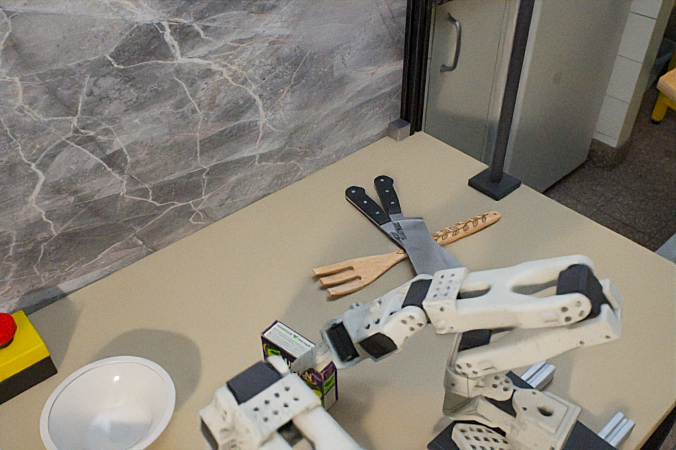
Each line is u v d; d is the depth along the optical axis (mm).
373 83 1026
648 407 684
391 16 979
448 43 1521
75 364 732
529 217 939
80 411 651
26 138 683
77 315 792
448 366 568
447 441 624
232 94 843
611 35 1968
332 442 401
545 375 692
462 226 901
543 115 1906
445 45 1516
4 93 645
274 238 905
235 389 425
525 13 815
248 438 405
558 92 1902
